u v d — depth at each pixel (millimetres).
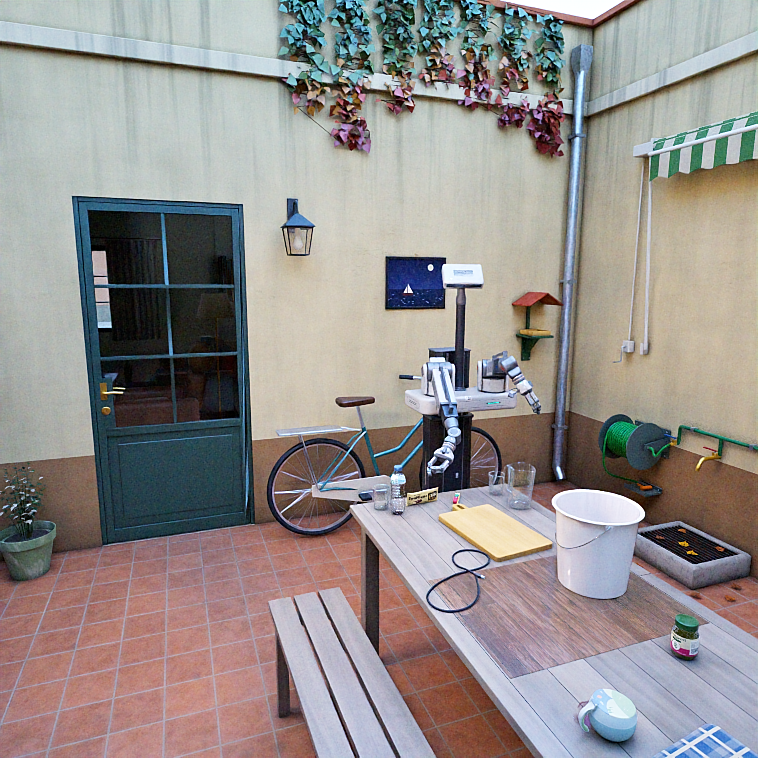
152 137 3363
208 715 2242
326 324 3926
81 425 3486
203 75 3404
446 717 2237
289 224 3489
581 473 4687
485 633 1567
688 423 3669
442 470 2569
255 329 3761
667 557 3313
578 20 4175
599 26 4214
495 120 4118
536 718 1266
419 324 4174
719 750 1159
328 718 1650
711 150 3241
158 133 3371
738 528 3376
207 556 3521
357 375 4069
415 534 2174
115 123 3285
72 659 2567
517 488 4689
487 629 1585
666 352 3803
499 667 1432
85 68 3189
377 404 4161
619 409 4241
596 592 1734
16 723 2197
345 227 3860
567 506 1912
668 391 3805
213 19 3373
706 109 3421
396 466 2330
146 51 3245
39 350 3340
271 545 3670
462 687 2402
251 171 3589
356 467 4185
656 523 3966
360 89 3695
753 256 3196
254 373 3807
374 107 3795
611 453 4019
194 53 3332
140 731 2161
